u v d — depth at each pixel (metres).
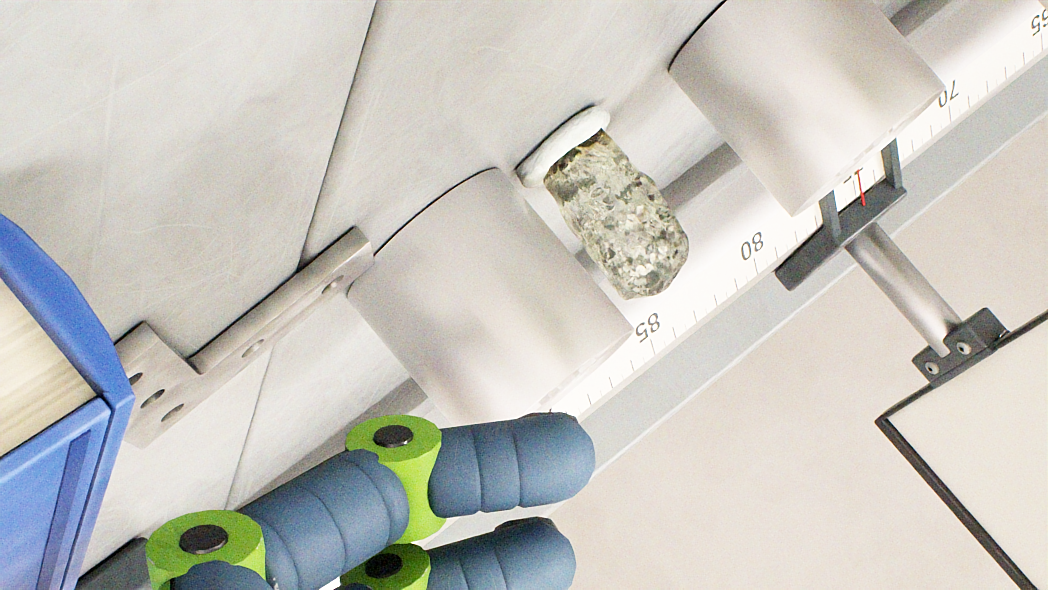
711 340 0.825
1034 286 0.903
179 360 0.279
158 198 0.219
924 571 0.846
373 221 0.311
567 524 0.813
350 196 0.284
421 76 0.254
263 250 0.275
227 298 0.285
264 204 0.254
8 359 0.171
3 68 0.159
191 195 0.227
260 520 0.222
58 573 0.224
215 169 0.224
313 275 0.302
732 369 0.854
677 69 0.379
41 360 0.172
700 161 0.563
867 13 0.365
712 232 0.544
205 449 0.387
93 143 0.188
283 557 0.220
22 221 0.193
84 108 0.179
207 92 0.199
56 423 0.168
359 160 0.269
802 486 0.845
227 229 0.251
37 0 0.152
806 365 0.863
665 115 0.437
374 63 0.234
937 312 0.575
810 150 0.364
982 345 0.561
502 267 0.330
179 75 0.189
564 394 0.370
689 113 0.461
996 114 0.893
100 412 0.169
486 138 0.318
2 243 0.172
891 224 0.863
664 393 0.812
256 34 0.195
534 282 0.331
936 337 0.577
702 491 0.833
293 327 0.319
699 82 0.376
